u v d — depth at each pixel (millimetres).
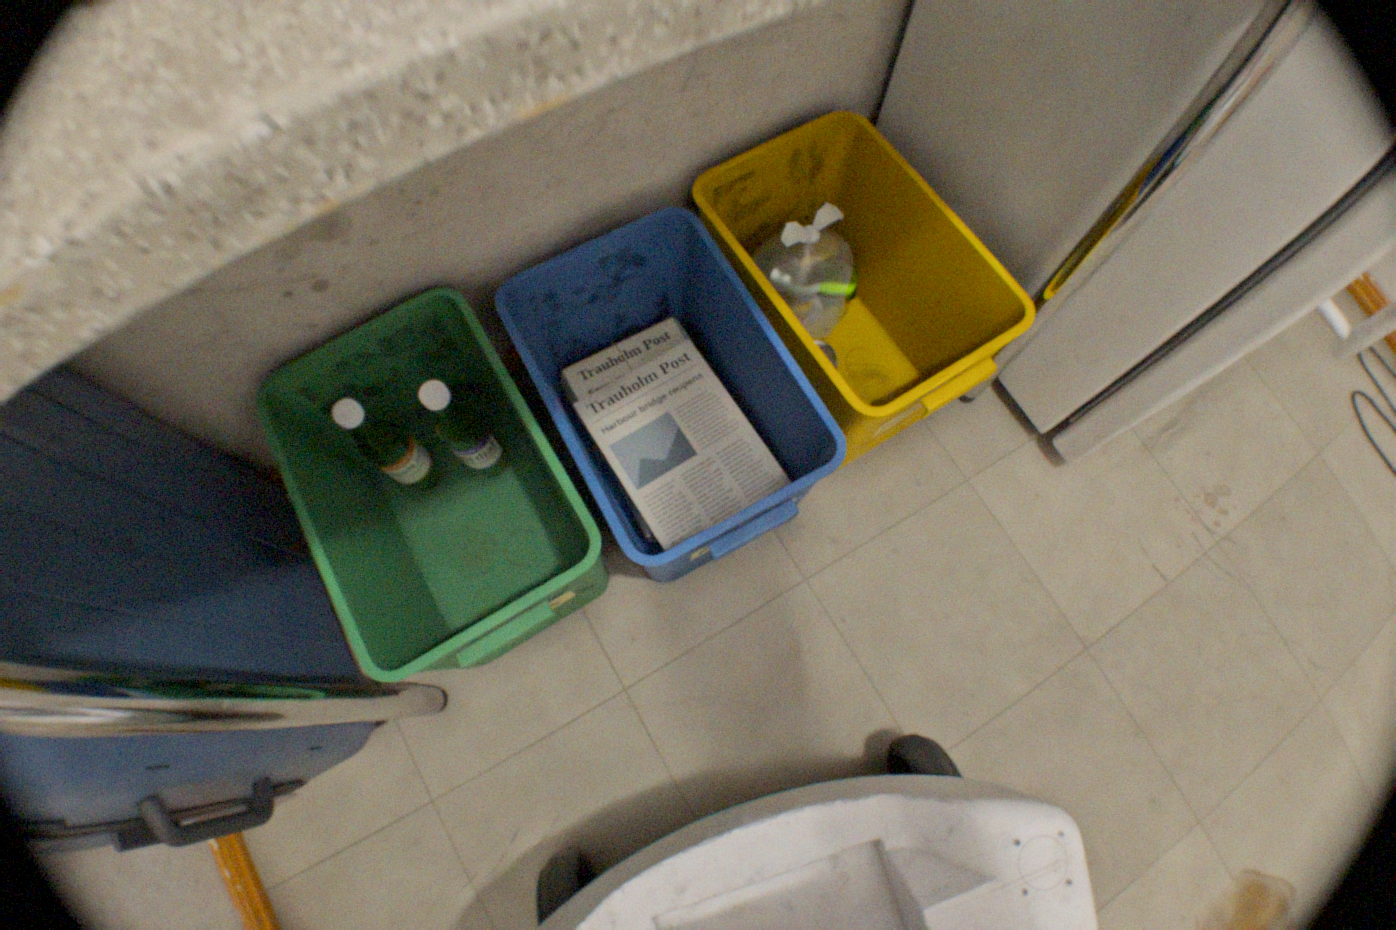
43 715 295
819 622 964
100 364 635
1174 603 973
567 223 866
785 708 926
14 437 445
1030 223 830
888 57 906
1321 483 1038
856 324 1118
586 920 537
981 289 863
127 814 492
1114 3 575
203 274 135
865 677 940
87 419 558
